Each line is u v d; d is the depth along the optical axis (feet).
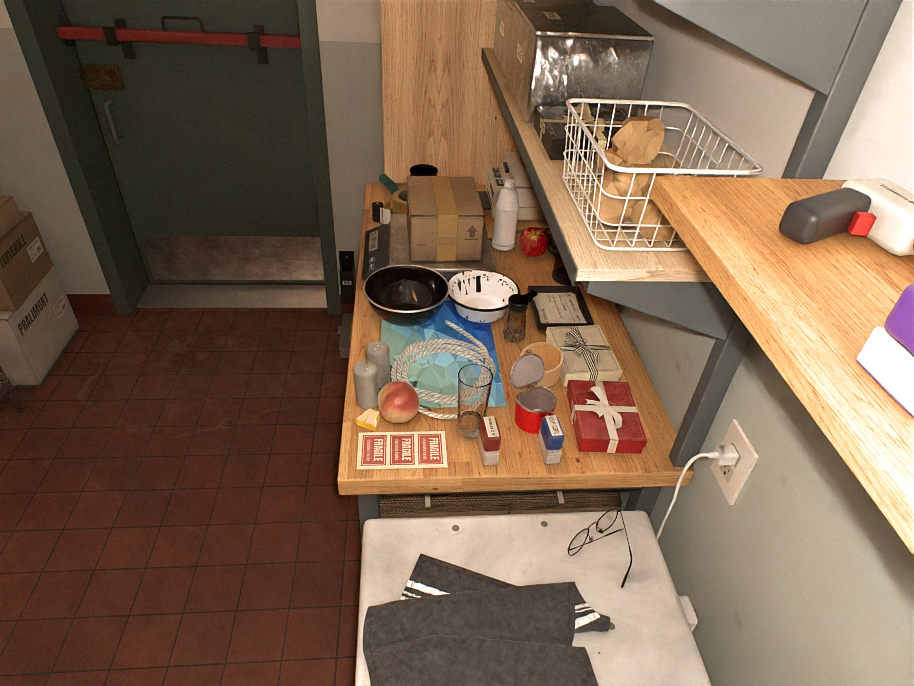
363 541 3.440
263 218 9.559
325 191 8.440
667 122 4.190
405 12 5.799
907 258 1.855
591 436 3.745
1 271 7.274
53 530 6.492
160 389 8.232
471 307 4.602
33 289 7.928
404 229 5.510
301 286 10.308
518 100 4.552
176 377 8.432
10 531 6.455
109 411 7.869
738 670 3.343
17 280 7.589
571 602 3.125
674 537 4.121
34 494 6.829
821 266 1.787
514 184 5.394
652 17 4.428
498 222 5.545
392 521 3.531
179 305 9.720
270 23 7.867
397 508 4.468
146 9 7.666
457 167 6.803
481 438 3.654
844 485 2.533
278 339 9.198
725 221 1.985
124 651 5.570
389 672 2.779
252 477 7.174
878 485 1.203
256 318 9.575
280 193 9.322
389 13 5.794
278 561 6.351
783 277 1.726
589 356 4.351
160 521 6.647
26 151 7.838
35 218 8.412
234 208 9.419
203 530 6.589
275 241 9.821
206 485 7.050
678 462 3.715
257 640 5.711
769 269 1.757
